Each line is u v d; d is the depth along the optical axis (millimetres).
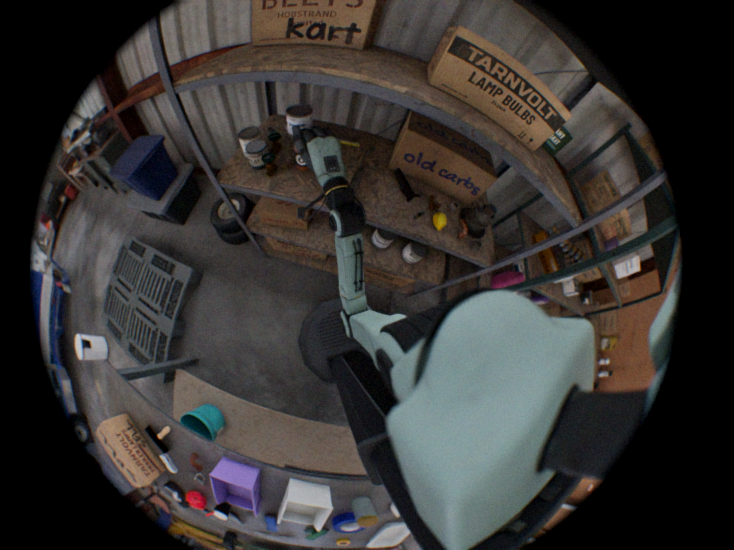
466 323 108
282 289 1356
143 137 633
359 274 512
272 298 1323
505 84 170
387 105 761
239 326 1214
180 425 333
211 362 1083
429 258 1085
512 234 1390
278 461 793
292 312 1325
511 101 196
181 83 165
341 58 230
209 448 334
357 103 807
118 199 1129
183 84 169
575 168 424
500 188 1018
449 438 62
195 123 892
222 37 296
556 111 147
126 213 1142
